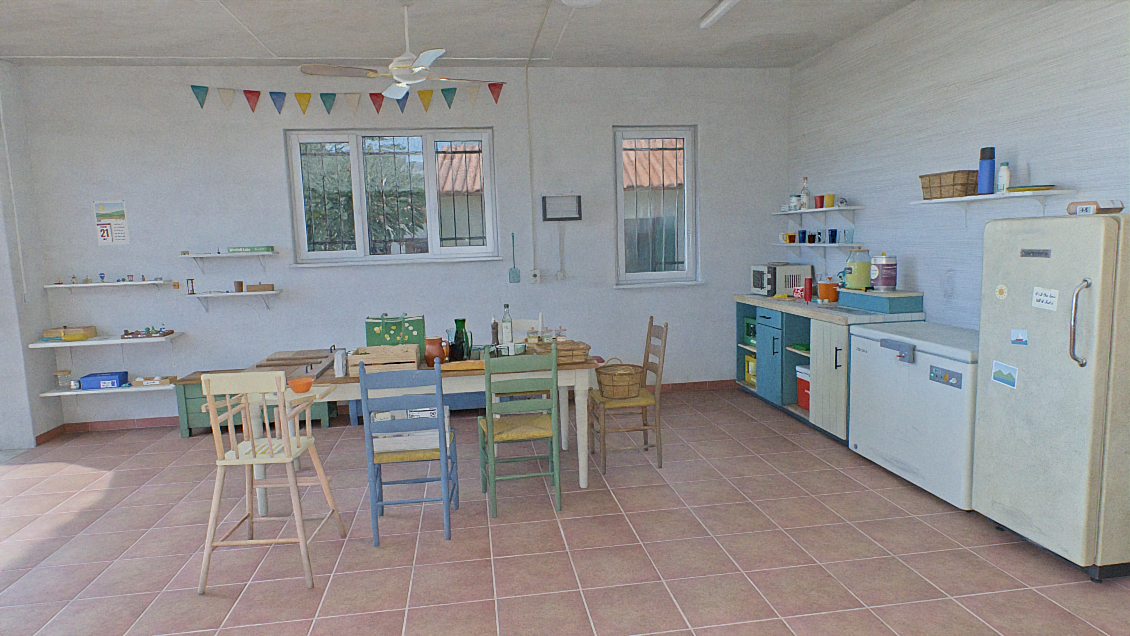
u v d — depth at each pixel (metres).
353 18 4.356
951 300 4.194
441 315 5.879
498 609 2.677
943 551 3.030
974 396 3.280
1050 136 3.432
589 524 3.439
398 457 3.248
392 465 4.455
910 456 3.736
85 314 5.461
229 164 5.486
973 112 3.937
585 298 6.049
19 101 5.175
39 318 5.283
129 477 4.391
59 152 5.295
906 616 2.536
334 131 5.653
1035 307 2.817
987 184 3.669
